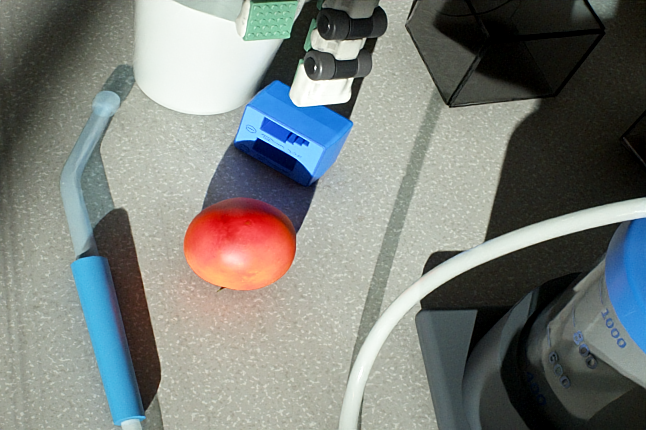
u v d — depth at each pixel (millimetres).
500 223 670
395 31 744
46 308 579
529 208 681
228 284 584
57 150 636
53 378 558
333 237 640
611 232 683
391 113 702
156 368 572
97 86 668
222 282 583
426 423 585
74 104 657
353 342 604
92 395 557
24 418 543
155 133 656
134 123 658
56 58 673
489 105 723
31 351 564
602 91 751
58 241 603
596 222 685
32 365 560
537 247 665
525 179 693
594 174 707
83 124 650
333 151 633
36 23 686
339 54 460
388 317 617
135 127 656
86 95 662
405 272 636
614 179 708
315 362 592
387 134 692
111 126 653
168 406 562
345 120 627
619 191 703
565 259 664
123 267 602
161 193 633
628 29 791
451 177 682
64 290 587
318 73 462
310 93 479
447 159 690
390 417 583
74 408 551
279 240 578
